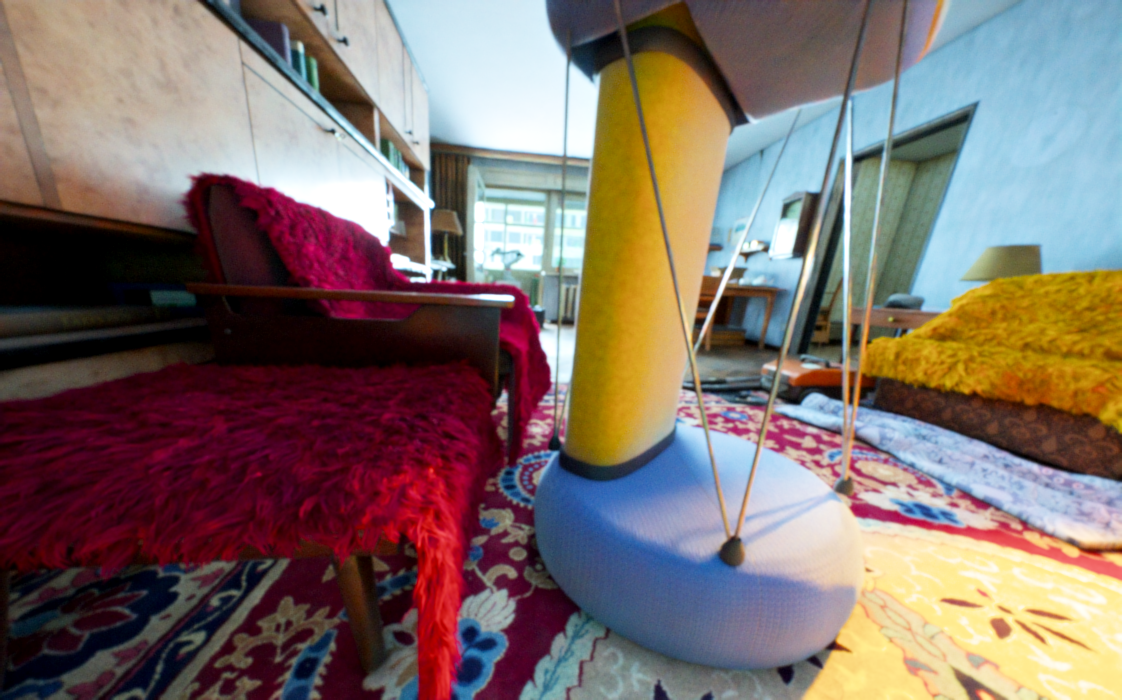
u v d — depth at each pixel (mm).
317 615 491
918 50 476
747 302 3827
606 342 550
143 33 619
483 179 4386
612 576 471
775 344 3382
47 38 497
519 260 5930
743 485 619
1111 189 1487
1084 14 1582
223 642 449
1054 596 589
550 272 4670
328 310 726
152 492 296
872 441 1170
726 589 427
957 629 519
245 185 661
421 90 2222
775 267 3431
